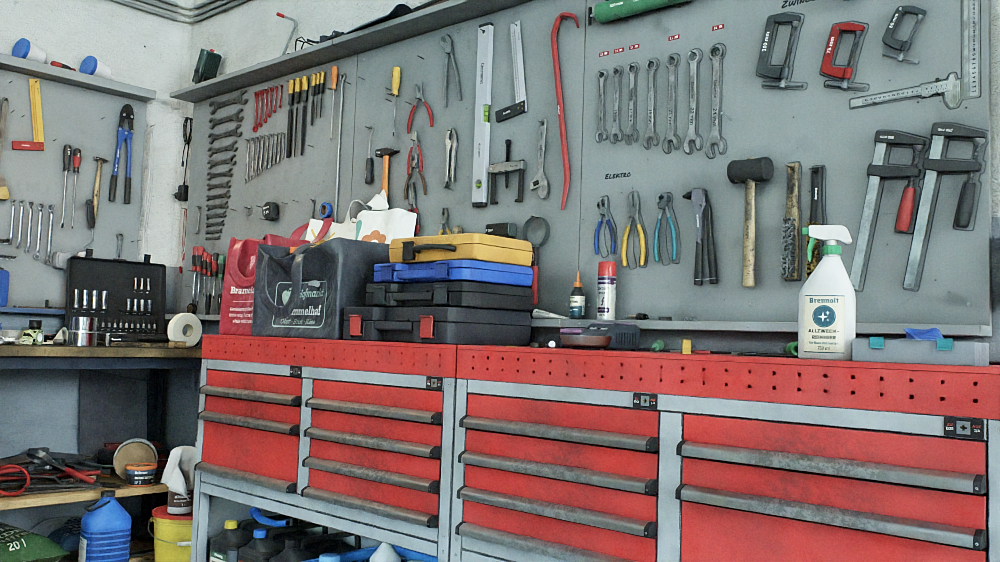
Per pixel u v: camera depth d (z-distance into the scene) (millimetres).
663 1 2359
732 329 2117
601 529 1920
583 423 1974
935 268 1896
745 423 1715
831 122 2074
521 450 2088
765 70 2180
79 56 3878
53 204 3753
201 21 4197
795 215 2101
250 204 3732
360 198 3237
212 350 3053
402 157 3096
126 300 3898
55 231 3757
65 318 3686
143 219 4078
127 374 4010
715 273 2229
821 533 1600
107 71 3881
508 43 2794
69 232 3800
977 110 1864
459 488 2188
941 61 1920
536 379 2074
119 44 4013
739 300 2197
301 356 2703
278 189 3599
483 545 2147
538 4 2721
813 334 1690
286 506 2697
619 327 2201
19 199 3653
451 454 2243
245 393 2850
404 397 2377
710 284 2254
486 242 2361
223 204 3864
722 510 1733
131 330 3902
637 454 1873
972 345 1473
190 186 4086
